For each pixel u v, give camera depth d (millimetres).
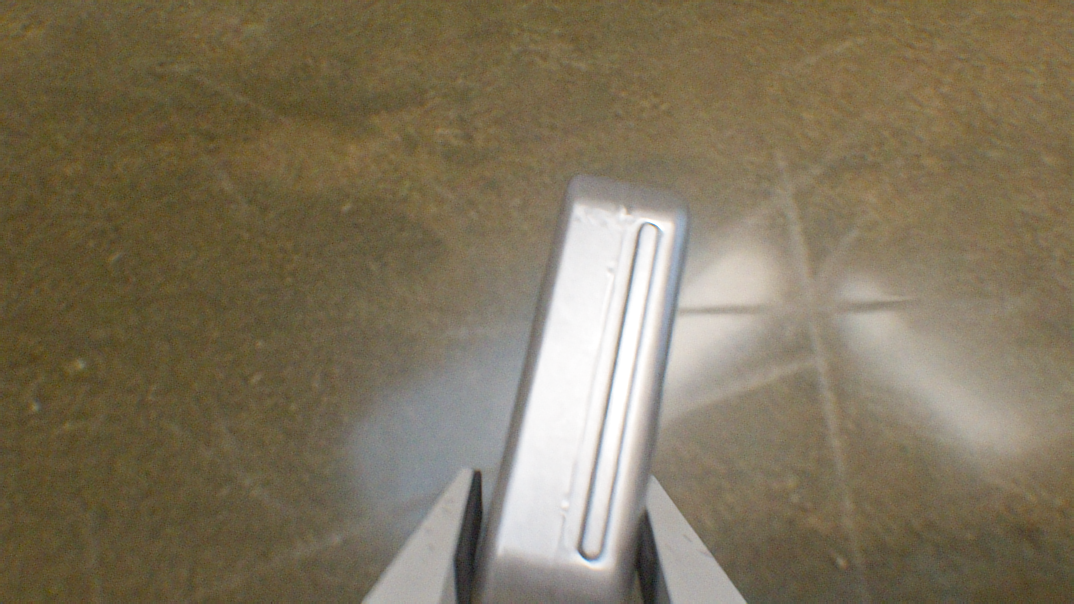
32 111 246
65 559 194
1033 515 194
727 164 234
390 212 230
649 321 149
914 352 211
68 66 253
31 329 218
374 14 259
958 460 199
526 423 142
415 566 121
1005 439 201
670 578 117
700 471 200
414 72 249
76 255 227
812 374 209
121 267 225
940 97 242
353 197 232
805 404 206
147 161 238
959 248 222
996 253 221
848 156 235
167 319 218
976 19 253
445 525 134
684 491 198
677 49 251
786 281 219
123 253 226
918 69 246
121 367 213
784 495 197
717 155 236
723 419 205
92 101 247
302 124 243
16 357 215
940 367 209
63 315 219
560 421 142
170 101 247
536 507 136
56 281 223
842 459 200
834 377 208
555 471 139
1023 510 194
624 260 154
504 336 215
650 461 142
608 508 135
